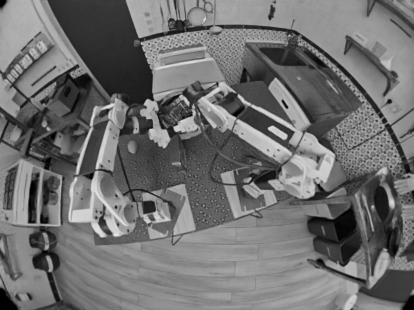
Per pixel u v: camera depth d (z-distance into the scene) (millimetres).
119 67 1160
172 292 913
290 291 858
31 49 371
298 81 894
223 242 1161
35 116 937
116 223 194
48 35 446
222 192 620
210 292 923
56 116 844
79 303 614
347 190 983
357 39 463
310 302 736
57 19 421
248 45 1161
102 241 494
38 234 769
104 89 1318
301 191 232
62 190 1329
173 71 1075
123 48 996
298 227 1181
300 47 1109
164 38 986
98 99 1312
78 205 166
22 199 615
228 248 1133
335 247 751
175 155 501
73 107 871
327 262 947
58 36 520
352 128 825
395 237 328
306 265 977
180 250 1124
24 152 229
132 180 644
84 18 572
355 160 872
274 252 1087
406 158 375
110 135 244
